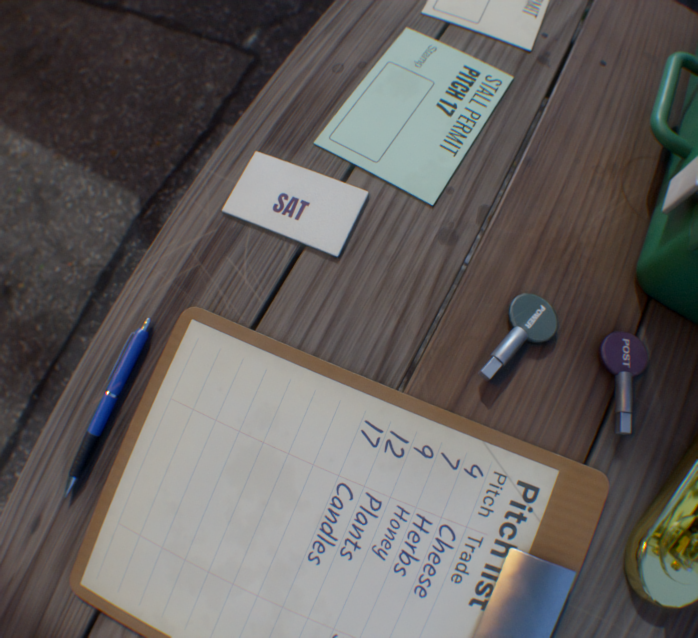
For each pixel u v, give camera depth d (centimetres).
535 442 30.4
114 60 130.8
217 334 31.9
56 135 124.9
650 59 37.8
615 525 29.0
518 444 30.0
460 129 35.6
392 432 30.3
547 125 35.9
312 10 133.0
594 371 31.4
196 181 35.1
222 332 32.0
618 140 35.6
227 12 133.8
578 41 38.1
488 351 31.8
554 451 30.3
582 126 35.9
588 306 32.4
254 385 31.1
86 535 28.9
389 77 36.9
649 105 36.5
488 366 30.3
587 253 33.4
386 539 28.7
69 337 110.6
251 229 34.1
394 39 38.0
